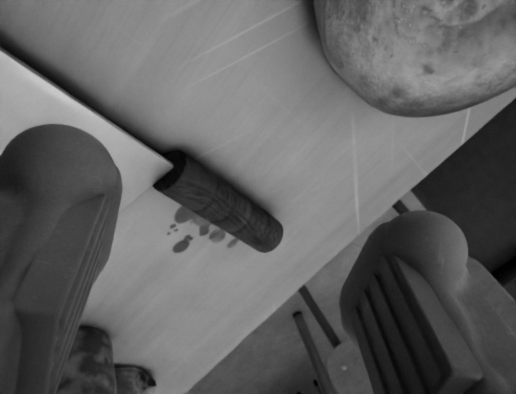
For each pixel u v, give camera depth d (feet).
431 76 1.033
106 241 0.292
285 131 1.188
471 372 0.233
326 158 1.305
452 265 0.297
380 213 1.576
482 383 0.232
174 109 1.043
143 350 1.727
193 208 1.131
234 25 0.949
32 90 0.854
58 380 0.224
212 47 0.968
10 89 0.842
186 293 1.560
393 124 1.291
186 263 1.447
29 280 0.196
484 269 2.234
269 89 1.083
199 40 0.949
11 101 0.857
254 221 1.246
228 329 1.815
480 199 2.676
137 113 1.023
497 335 0.273
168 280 1.479
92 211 0.248
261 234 1.284
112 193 0.274
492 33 1.035
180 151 1.091
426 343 0.250
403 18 0.950
